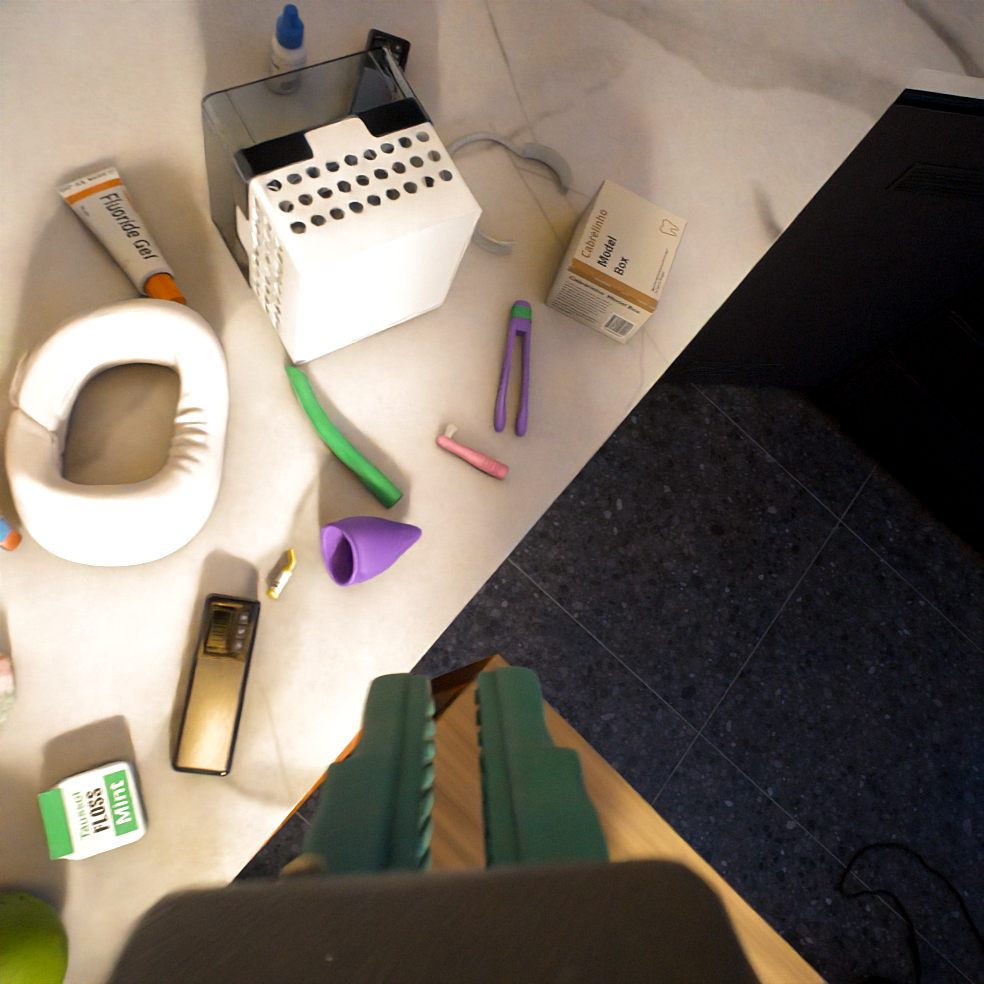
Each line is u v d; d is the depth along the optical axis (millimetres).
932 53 888
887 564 1861
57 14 639
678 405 1829
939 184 1109
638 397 683
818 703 1726
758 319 1466
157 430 576
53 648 524
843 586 1816
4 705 503
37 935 442
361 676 568
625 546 1707
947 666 1831
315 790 1435
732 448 1835
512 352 653
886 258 1297
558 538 1673
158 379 586
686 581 1722
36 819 498
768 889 1595
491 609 1599
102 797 494
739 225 758
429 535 607
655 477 1767
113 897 498
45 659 522
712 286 732
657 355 698
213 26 671
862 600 1819
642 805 640
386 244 515
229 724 522
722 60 806
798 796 1661
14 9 631
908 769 1740
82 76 631
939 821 1727
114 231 583
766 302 1406
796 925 1591
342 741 554
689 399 1840
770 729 1683
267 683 552
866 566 1845
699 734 1642
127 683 530
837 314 1473
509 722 133
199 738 515
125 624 539
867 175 1084
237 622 539
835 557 1830
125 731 523
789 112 811
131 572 548
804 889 1614
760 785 1646
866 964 1606
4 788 498
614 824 631
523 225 698
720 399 1861
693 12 813
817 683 1738
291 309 546
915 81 895
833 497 1871
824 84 834
